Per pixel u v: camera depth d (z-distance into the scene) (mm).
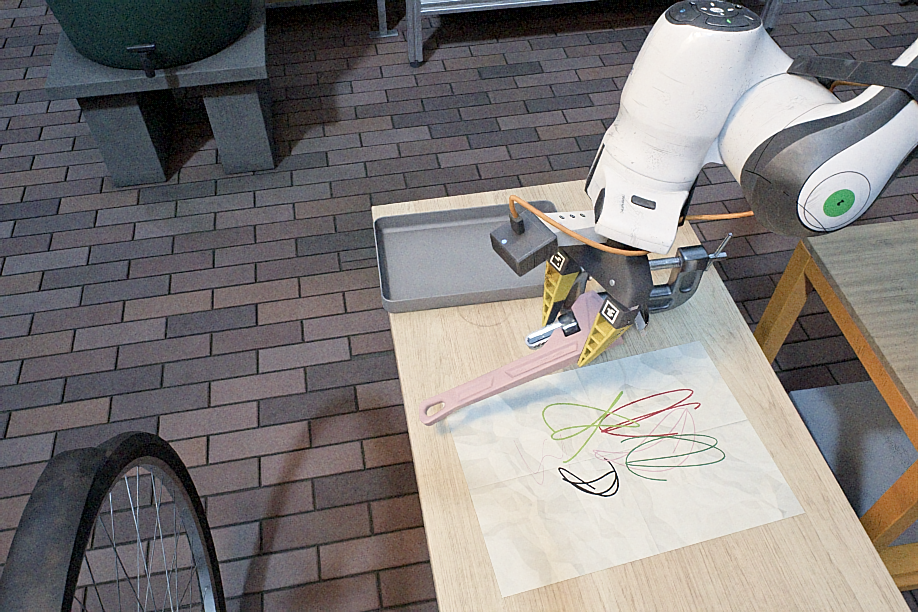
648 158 610
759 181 554
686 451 831
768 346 1252
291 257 1897
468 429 850
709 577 740
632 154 615
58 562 647
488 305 972
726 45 550
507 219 1075
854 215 552
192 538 1150
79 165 2133
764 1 2747
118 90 1798
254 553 1390
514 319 957
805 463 822
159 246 1919
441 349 925
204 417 1583
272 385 1637
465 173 2106
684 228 1066
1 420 1580
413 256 1028
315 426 1569
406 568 1371
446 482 807
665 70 570
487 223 1071
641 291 685
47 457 1521
